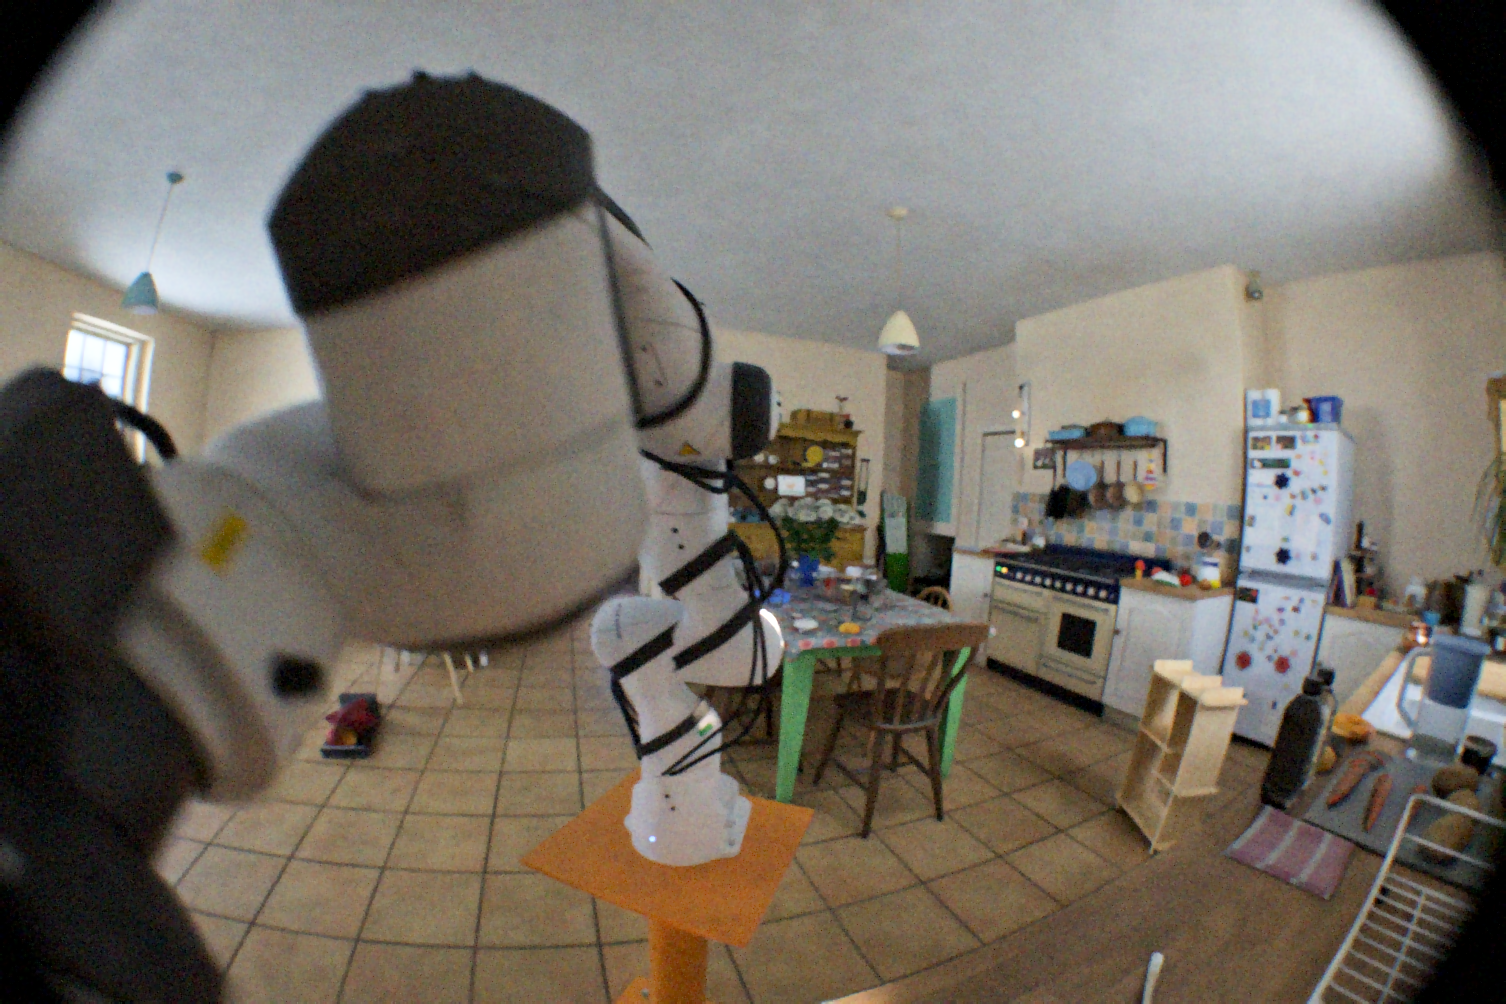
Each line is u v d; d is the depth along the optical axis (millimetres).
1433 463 1415
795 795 2096
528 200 109
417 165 89
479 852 1516
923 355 5776
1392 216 1142
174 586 73
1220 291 2381
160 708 69
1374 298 1635
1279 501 2072
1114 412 3305
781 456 5574
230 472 106
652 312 298
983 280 3456
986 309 4040
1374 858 285
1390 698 652
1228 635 2370
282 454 132
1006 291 3585
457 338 112
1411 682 697
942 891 1446
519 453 129
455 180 95
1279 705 1958
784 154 2199
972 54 1345
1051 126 1646
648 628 675
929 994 311
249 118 1368
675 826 679
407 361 110
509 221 107
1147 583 2509
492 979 990
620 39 1413
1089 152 1745
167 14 621
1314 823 390
